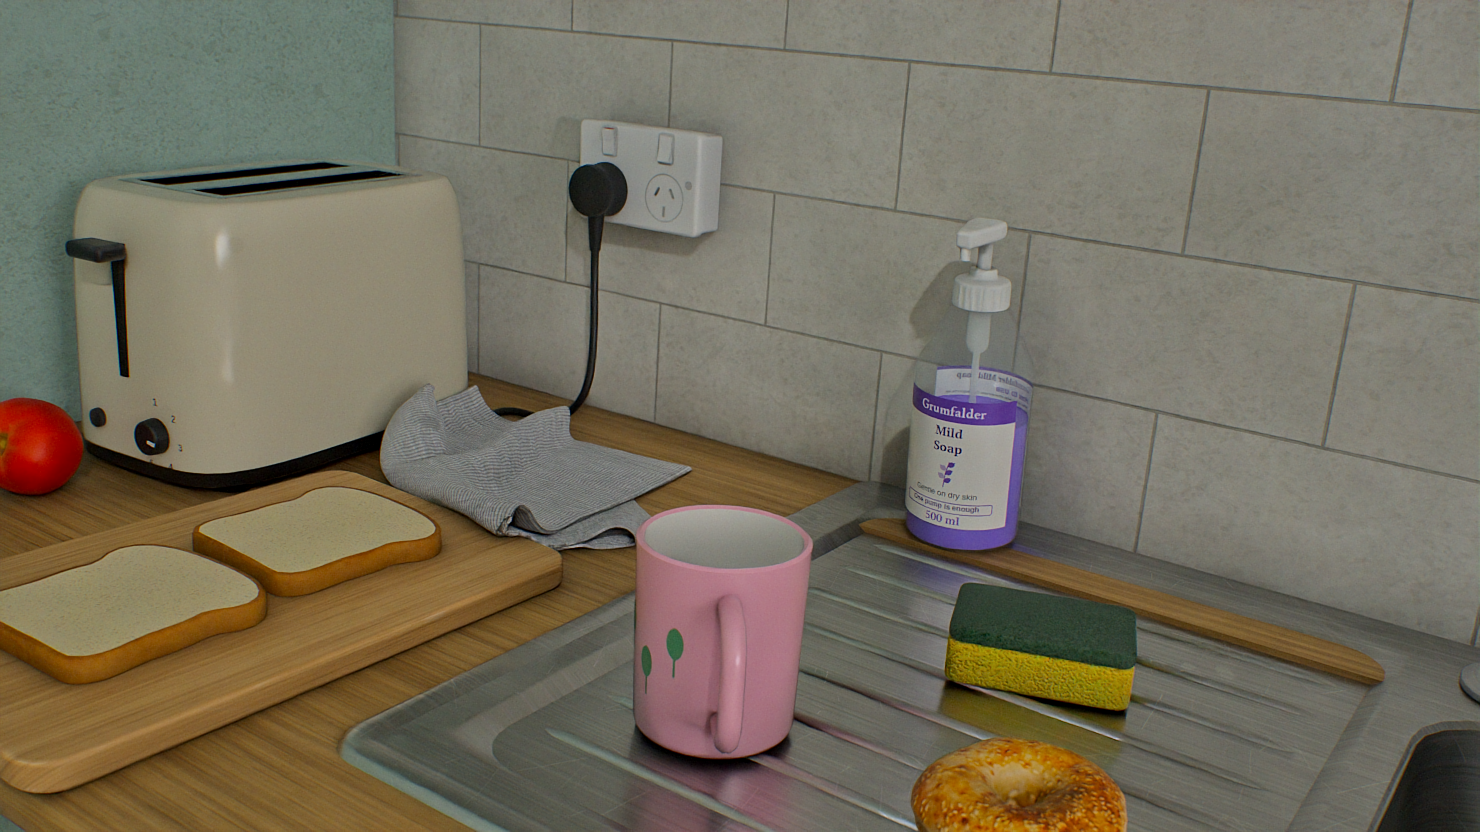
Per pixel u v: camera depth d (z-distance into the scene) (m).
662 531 0.660
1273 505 0.839
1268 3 0.781
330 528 0.786
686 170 1.003
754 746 0.631
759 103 0.991
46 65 0.951
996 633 0.706
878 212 0.953
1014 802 0.581
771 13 0.969
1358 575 0.818
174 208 0.857
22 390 0.988
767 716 0.630
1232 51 0.797
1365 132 0.766
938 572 0.865
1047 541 0.910
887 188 0.945
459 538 0.817
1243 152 0.806
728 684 0.575
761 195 1.006
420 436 0.957
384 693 0.667
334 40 1.142
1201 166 0.821
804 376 1.018
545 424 1.011
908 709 0.691
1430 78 0.742
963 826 0.540
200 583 0.706
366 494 0.841
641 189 1.031
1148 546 0.891
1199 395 0.851
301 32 1.114
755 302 1.029
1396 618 0.811
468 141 1.166
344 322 0.943
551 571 0.787
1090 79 0.849
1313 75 0.775
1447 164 0.746
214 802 0.572
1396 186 0.763
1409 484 0.791
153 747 0.599
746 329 1.039
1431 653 0.780
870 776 0.630
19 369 0.983
